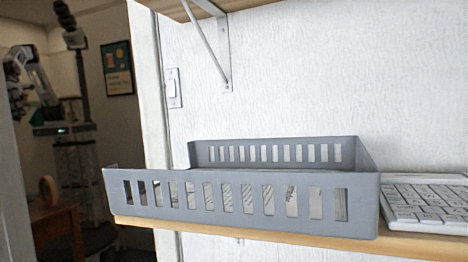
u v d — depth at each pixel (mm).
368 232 241
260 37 504
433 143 427
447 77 408
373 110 451
